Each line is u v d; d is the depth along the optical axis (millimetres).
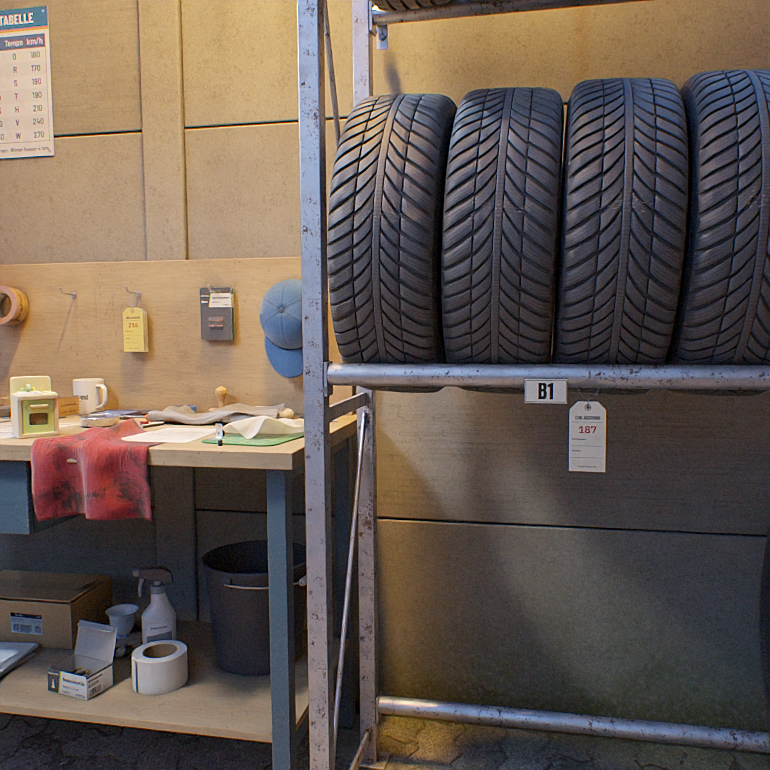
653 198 1180
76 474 1541
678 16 1825
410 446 2052
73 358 2149
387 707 1841
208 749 1939
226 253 2113
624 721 1740
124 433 1609
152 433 1673
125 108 2138
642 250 1184
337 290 1315
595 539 1971
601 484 1956
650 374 1269
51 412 1663
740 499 1890
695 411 1894
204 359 2067
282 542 1495
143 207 2153
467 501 2032
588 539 1975
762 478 1875
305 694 1707
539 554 2004
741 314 1194
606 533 1964
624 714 1994
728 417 1879
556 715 1770
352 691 2027
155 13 2077
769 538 1705
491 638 2051
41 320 2160
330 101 2017
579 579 1988
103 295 2114
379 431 2066
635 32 1848
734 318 1201
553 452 1974
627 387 1289
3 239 2253
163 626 1837
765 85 1219
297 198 2058
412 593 2086
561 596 2002
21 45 2184
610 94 1276
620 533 1957
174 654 1745
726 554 1907
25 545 2327
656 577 1948
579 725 1749
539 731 2014
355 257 1279
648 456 1926
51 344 2160
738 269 1170
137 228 2162
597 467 1280
